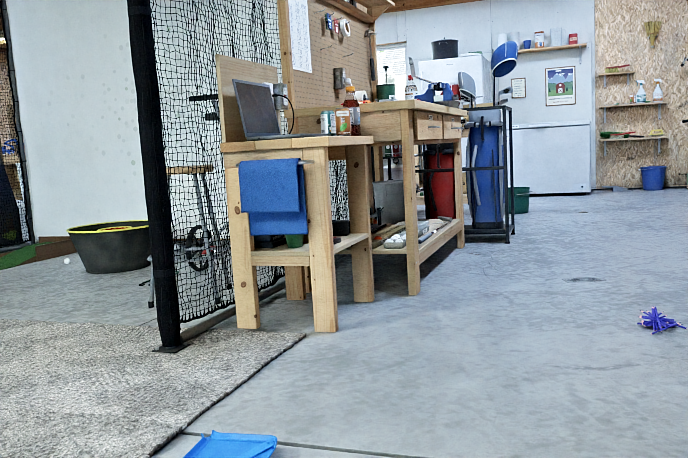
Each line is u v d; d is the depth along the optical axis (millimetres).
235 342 2414
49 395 1970
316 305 2503
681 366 1930
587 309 2615
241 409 1799
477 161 4445
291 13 3144
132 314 2977
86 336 2613
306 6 3321
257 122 2610
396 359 2142
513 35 7959
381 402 1791
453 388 1862
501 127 4562
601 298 2776
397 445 1530
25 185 5545
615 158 7897
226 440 1538
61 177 5439
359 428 1634
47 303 3319
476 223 4510
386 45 8743
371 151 4586
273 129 2742
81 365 2245
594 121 7917
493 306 2747
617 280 3094
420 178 8732
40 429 1702
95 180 5287
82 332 2680
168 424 1664
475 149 4410
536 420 1621
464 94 4421
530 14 7987
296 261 2505
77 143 5289
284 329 2580
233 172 2541
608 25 7718
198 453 1480
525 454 1450
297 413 1749
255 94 2641
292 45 3151
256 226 2493
